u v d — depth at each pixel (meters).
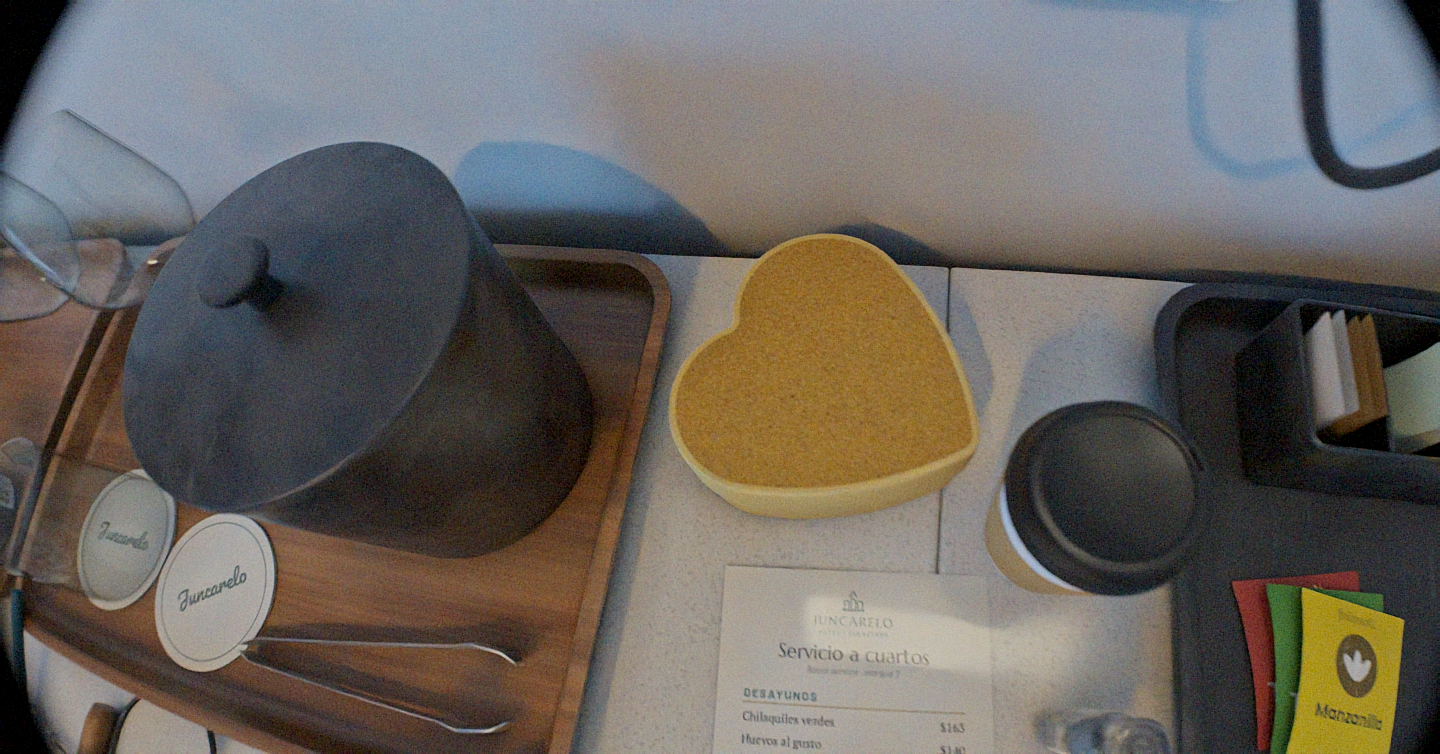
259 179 0.255
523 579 0.325
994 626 0.290
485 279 0.234
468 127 0.343
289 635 0.332
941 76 0.271
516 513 0.305
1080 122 0.280
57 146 0.392
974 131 0.296
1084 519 0.203
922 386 0.277
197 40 0.297
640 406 0.330
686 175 0.356
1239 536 0.283
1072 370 0.330
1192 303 0.307
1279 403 0.268
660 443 0.348
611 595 0.321
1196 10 0.219
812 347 0.291
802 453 0.273
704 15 0.261
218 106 0.345
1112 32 0.236
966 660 0.286
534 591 0.322
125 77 0.324
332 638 0.328
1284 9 0.208
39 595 0.359
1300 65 0.122
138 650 0.341
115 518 0.375
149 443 0.213
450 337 0.211
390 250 0.224
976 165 0.316
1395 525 0.271
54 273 0.483
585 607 0.296
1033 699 0.277
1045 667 0.281
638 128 0.328
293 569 0.346
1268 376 0.279
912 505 0.316
